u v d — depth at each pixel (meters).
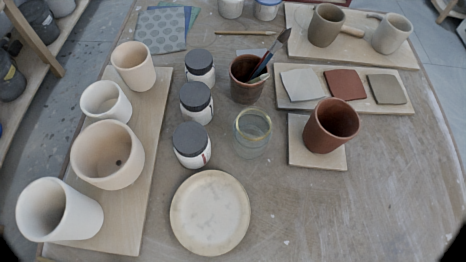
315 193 0.454
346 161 0.492
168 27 0.701
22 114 1.333
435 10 2.374
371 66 0.645
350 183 0.466
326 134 0.397
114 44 0.663
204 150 0.427
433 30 2.166
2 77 1.236
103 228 0.396
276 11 0.718
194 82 0.486
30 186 0.304
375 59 0.644
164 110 0.537
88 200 0.369
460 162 0.488
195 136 0.420
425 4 2.422
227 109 0.555
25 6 1.512
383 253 0.390
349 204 0.443
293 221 0.425
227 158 0.490
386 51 0.640
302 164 0.475
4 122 1.294
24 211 0.295
